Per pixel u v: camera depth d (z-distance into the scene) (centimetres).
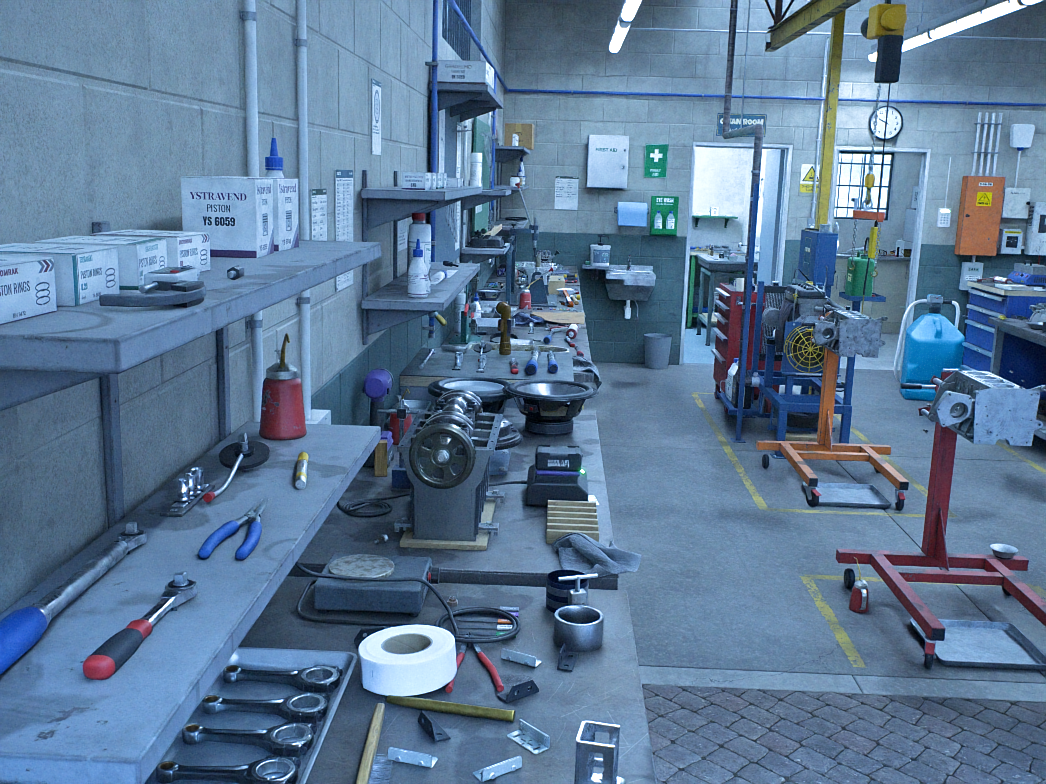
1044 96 922.5
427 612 195.7
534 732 152.1
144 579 112.4
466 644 181.1
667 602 430.3
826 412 624.7
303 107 213.7
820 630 407.8
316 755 141.9
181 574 106.9
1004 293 754.2
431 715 158.6
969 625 413.3
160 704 86.5
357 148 280.7
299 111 213.9
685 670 371.1
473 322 512.6
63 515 118.6
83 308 86.3
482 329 533.0
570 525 237.6
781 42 790.2
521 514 253.8
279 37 200.5
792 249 957.3
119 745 80.2
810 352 675.4
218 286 105.0
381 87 314.1
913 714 345.1
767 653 386.5
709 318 1097.8
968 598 445.8
